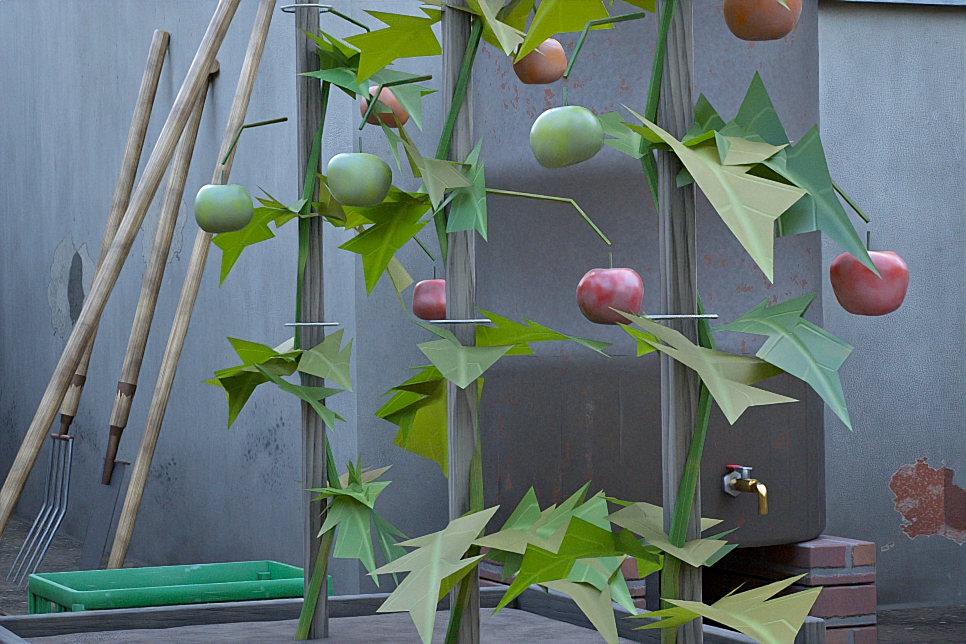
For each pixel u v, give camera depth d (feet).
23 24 22.327
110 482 15.931
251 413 15.471
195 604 10.604
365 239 8.751
